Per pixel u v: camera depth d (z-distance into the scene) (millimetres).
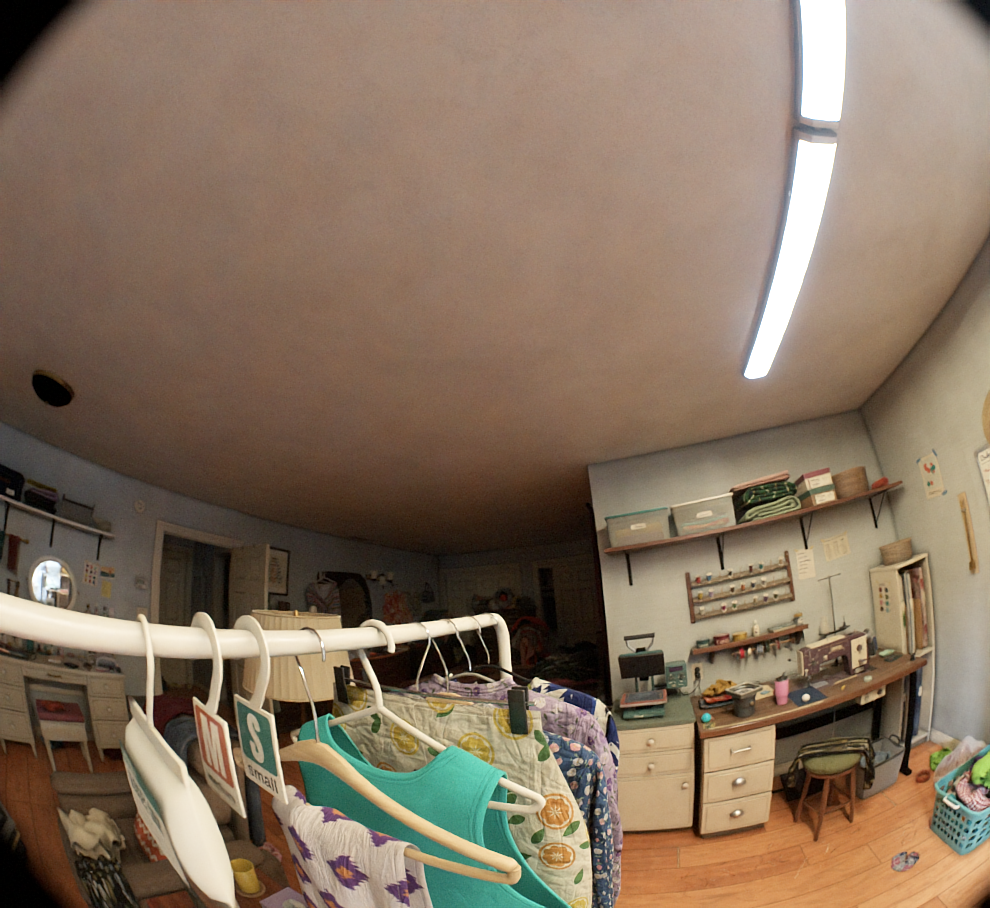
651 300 1102
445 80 445
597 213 791
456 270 950
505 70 436
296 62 322
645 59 396
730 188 673
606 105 510
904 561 1319
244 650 216
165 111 267
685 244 872
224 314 909
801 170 537
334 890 159
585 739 455
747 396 1753
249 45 239
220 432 1637
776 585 1877
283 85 359
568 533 5523
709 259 917
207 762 156
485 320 1164
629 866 996
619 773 1431
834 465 1927
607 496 2486
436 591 6678
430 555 6777
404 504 3261
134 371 997
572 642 5643
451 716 397
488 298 1070
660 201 743
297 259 804
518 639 4992
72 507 1327
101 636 107
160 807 73
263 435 1742
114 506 1854
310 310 998
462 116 529
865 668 1184
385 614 4986
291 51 294
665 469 2395
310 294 936
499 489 3009
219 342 1021
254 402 1429
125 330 785
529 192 729
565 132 578
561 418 1888
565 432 2055
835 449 1951
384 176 639
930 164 331
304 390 1411
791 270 856
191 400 1305
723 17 258
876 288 889
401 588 5724
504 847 267
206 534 2781
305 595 3871
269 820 1148
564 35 362
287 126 451
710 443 2328
